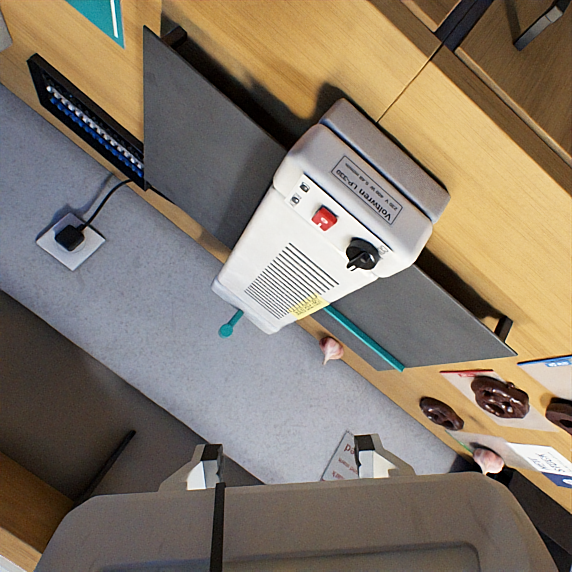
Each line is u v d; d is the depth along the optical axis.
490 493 0.177
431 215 0.363
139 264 0.810
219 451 0.233
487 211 0.379
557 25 0.372
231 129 0.430
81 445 0.714
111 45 0.508
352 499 0.178
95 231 0.796
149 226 0.835
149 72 0.434
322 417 0.864
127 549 0.160
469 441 0.854
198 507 0.178
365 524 0.166
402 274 0.452
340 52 0.340
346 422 0.880
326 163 0.332
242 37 0.385
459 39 0.348
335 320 0.652
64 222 0.772
